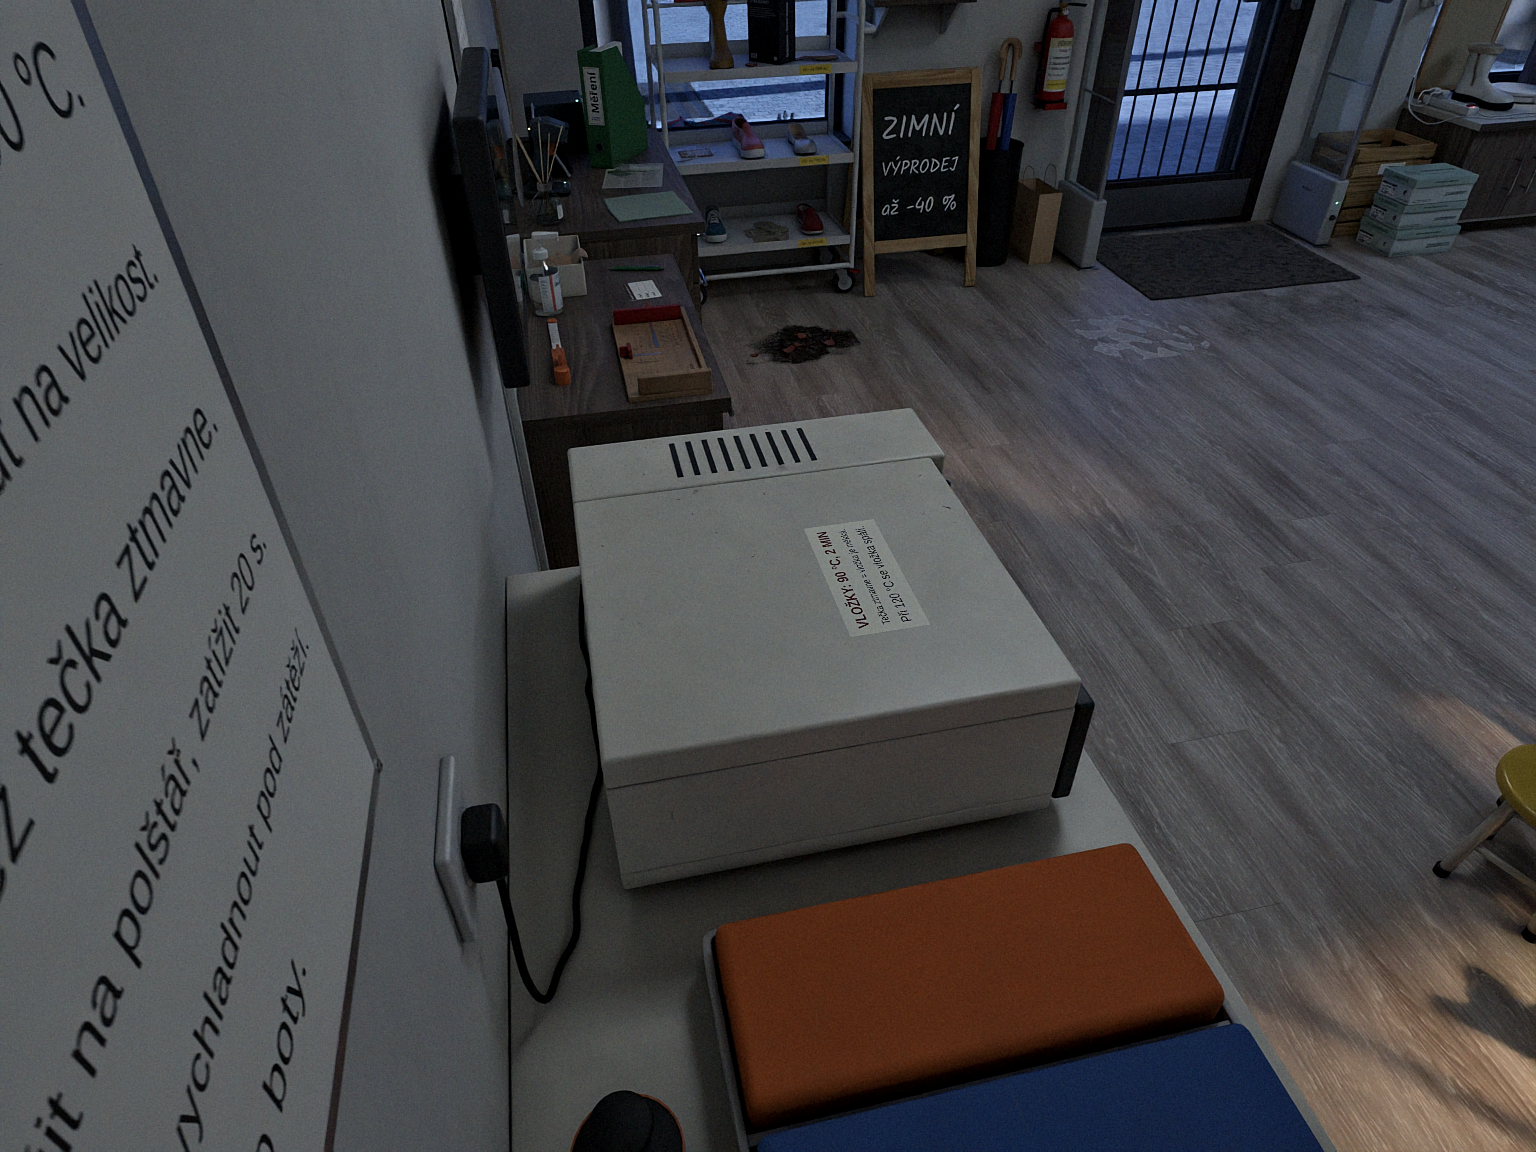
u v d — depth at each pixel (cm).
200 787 24.0
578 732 95.3
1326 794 200.0
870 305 403.8
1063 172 445.5
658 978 74.9
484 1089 60.4
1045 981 67.5
